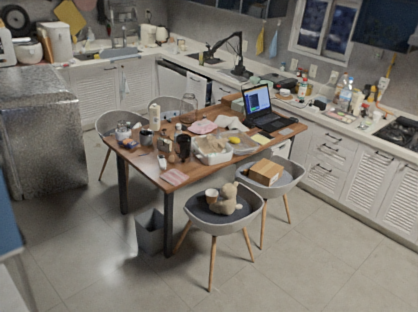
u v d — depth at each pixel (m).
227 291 2.434
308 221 3.140
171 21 4.947
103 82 4.060
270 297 2.421
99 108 4.178
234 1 3.636
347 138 2.971
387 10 2.644
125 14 4.375
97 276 2.452
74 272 2.464
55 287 2.349
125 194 2.900
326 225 3.113
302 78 3.680
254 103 3.110
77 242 2.704
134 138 2.668
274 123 3.059
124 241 2.753
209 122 2.877
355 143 2.933
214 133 2.847
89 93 3.996
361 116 3.155
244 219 2.141
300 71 3.729
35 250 2.603
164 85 4.526
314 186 3.386
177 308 2.290
